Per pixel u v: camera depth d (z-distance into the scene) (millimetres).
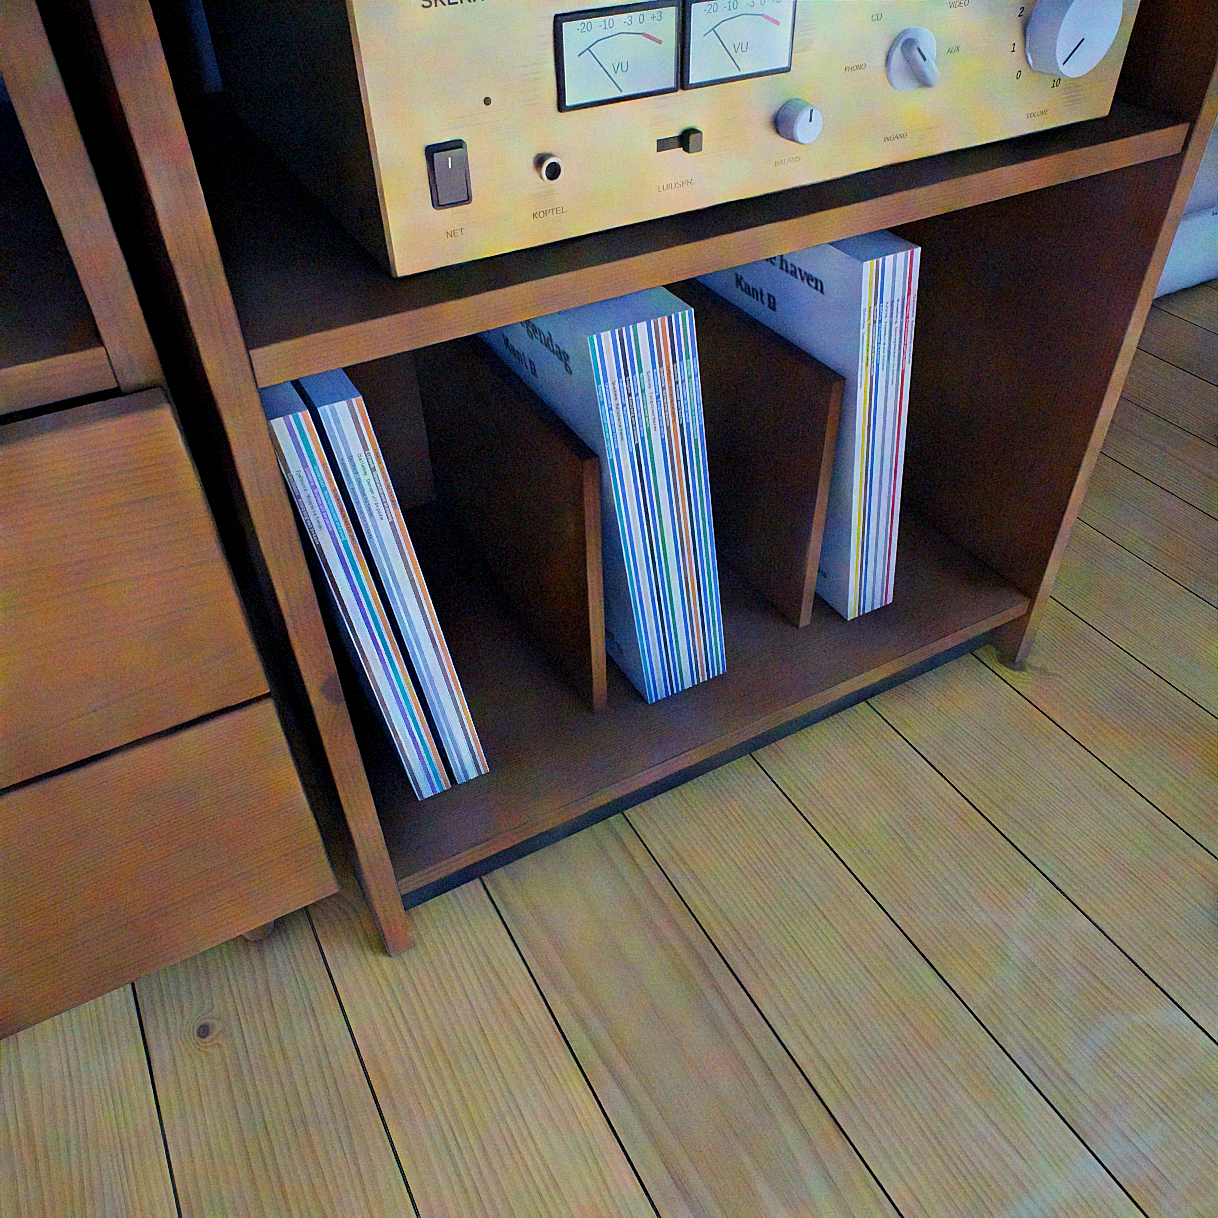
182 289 382
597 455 622
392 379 884
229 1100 630
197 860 557
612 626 768
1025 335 768
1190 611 948
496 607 860
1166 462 1134
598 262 469
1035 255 736
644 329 567
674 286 823
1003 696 872
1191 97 601
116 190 528
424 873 669
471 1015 668
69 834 504
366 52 374
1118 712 855
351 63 381
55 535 413
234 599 472
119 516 421
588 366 570
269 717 523
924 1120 612
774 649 814
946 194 545
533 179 434
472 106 404
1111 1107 615
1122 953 691
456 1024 664
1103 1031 651
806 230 513
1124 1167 590
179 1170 600
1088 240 694
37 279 449
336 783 575
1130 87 632
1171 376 1279
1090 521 1056
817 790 801
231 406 417
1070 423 758
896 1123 611
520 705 774
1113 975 679
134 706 479
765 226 500
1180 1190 580
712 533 694
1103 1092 622
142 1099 632
